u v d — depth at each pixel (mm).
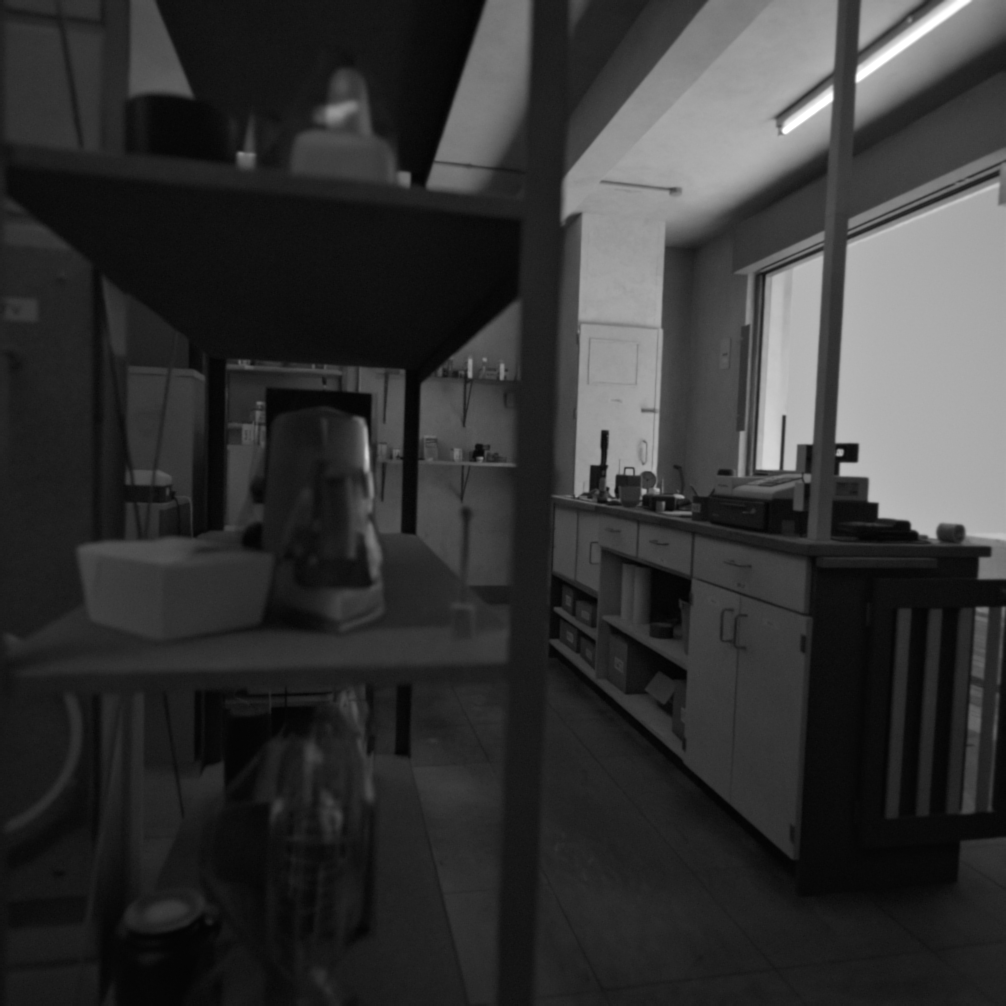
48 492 777
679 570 2639
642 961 1685
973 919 1888
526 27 3051
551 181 547
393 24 971
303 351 1282
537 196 545
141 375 3030
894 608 1969
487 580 5867
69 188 514
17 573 775
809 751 1942
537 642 566
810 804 1952
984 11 2845
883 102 3566
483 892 1934
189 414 3077
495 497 5840
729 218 5286
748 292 5260
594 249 5293
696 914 1869
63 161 484
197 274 751
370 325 1007
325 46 1029
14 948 810
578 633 3968
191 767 2637
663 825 2328
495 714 3298
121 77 839
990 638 2006
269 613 707
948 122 3377
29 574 778
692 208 5108
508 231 577
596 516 3591
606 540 3357
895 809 1976
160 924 813
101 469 801
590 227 5278
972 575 2014
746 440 5325
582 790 2559
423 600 798
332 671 539
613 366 5333
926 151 3501
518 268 674
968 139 3267
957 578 1979
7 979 810
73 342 773
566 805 2442
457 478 5769
